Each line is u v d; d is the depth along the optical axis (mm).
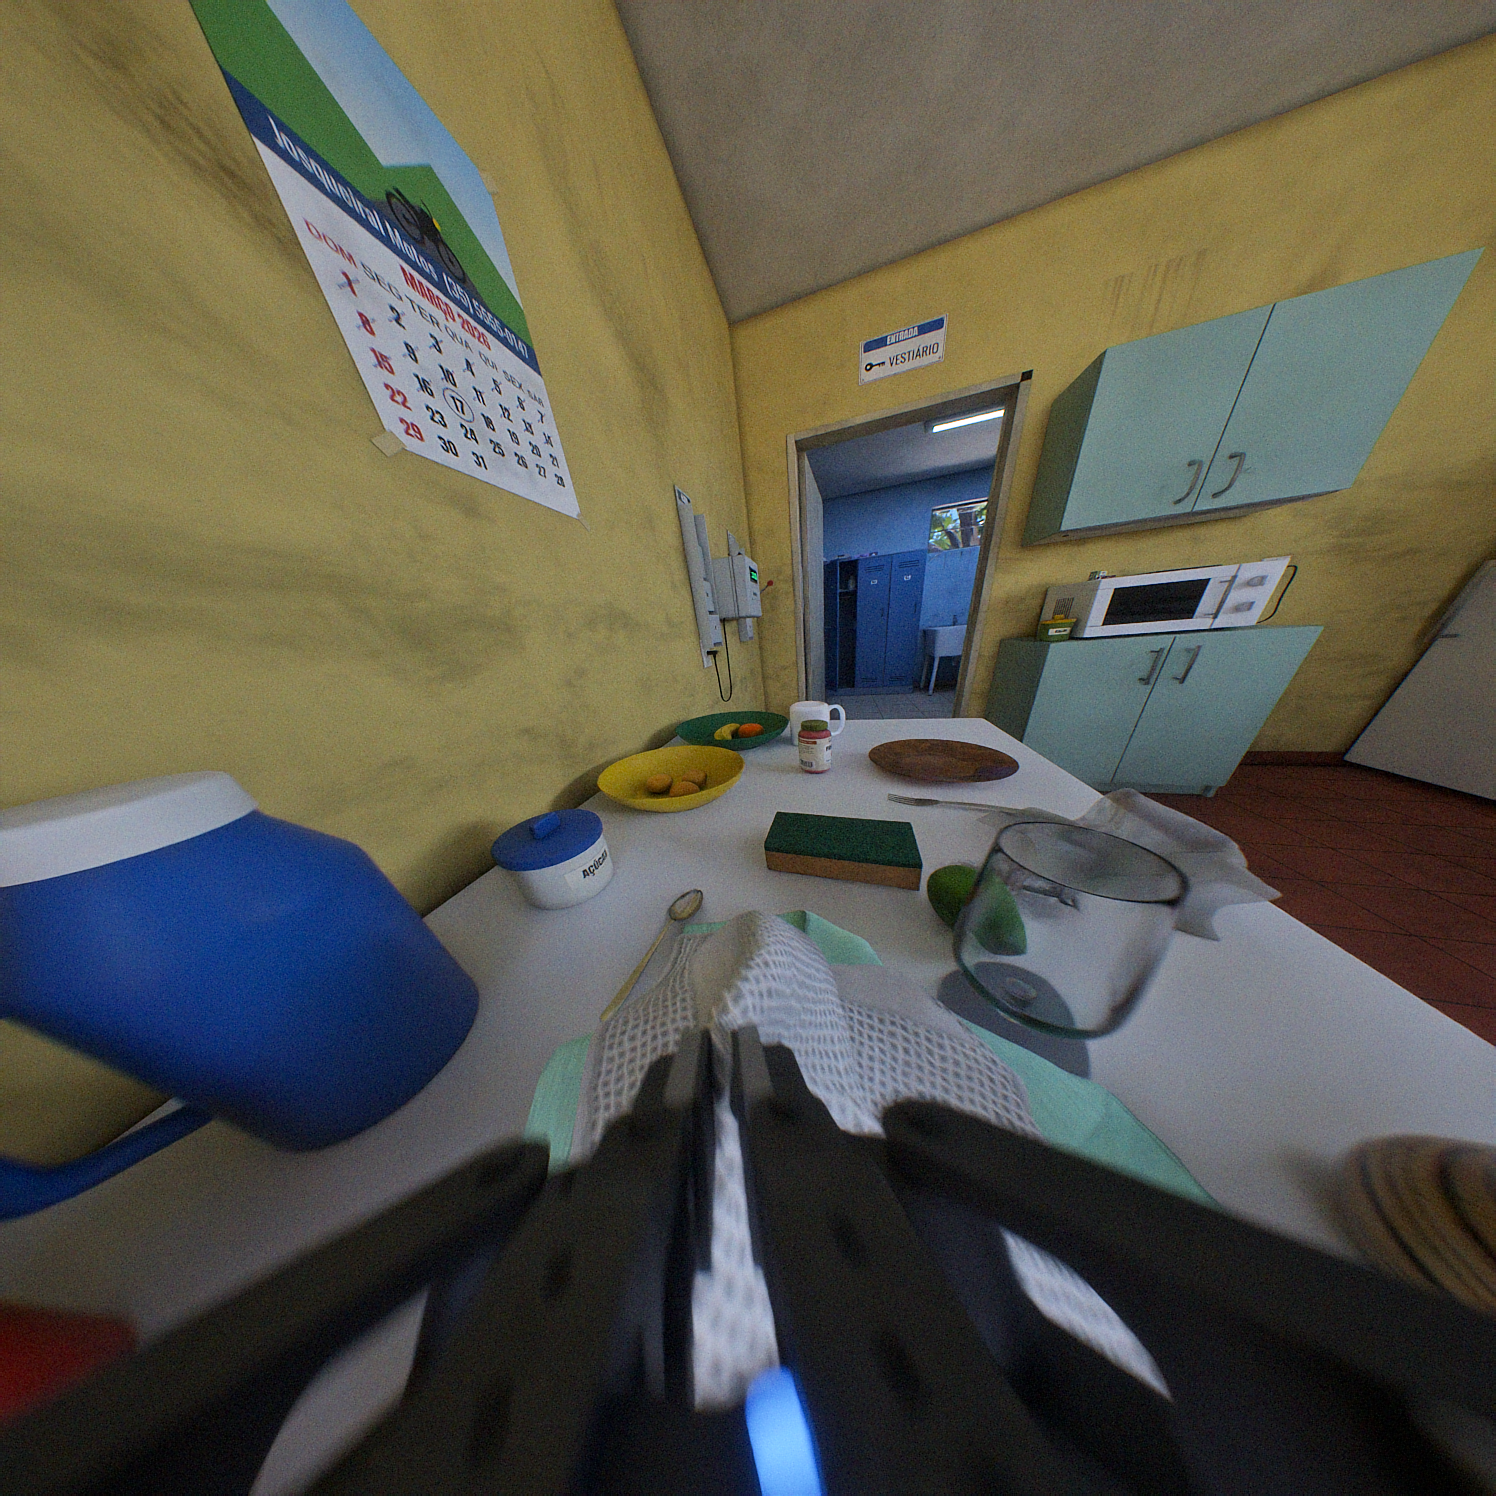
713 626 1146
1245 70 873
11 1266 165
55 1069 198
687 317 1044
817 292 1345
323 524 302
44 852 124
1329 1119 171
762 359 1476
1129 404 1092
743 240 1142
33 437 192
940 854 385
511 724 478
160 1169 194
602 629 665
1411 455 1162
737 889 362
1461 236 974
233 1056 155
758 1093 60
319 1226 168
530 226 506
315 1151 195
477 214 430
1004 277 1213
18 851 121
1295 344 965
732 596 1251
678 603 988
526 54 498
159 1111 220
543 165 528
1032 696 1441
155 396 227
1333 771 1541
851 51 785
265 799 271
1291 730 1586
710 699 1246
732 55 774
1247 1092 183
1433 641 1297
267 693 272
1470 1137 161
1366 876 995
